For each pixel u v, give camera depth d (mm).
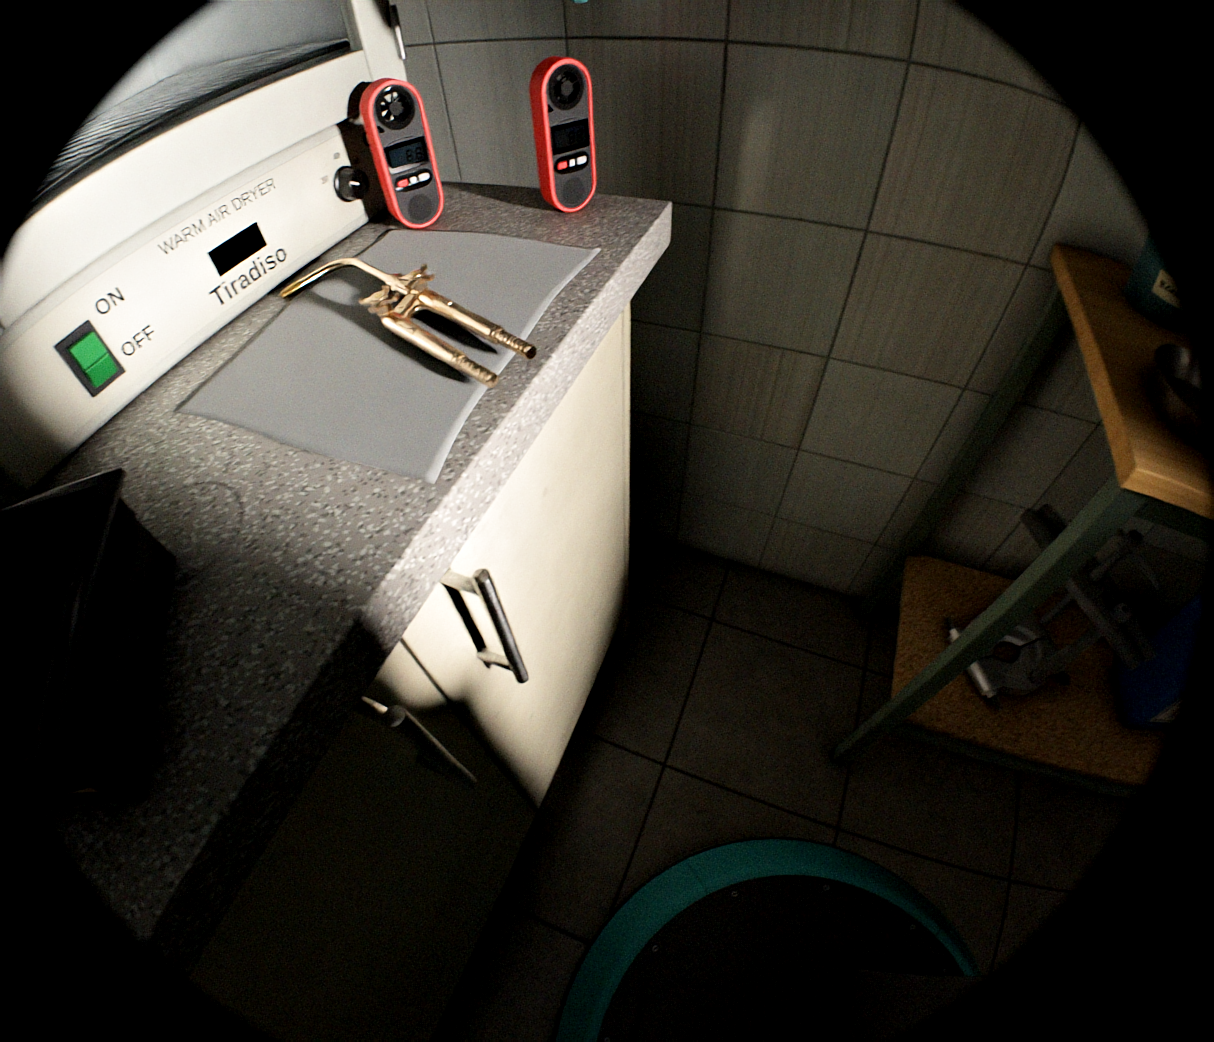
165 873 165
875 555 1084
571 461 539
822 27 509
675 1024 576
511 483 425
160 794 183
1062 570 453
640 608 1229
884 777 968
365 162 460
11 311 236
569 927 854
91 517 198
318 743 223
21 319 256
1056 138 481
